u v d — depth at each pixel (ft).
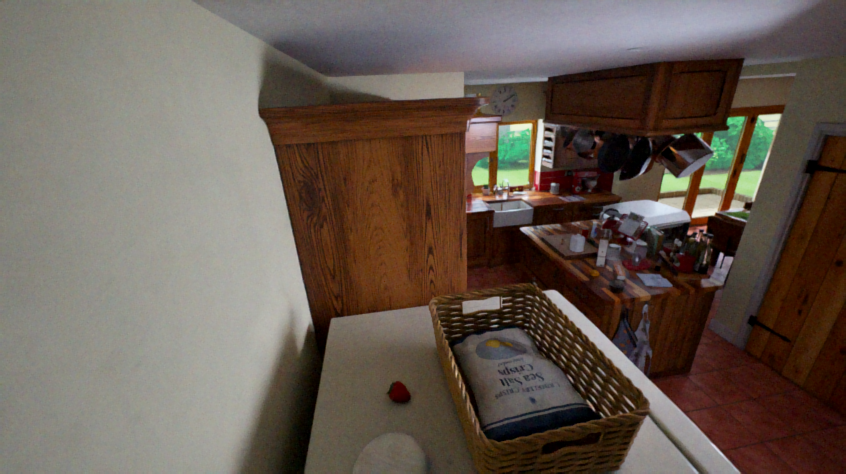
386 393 2.079
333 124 2.363
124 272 0.915
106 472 0.795
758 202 9.631
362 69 4.942
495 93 15.194
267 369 1.846
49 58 0.764
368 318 2.805
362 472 1.544
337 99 6.251
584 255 10.277
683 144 7.679
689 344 9.382
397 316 2.811
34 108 0.718
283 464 1.931
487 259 16.322
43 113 0.736
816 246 8.444
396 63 4.367
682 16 2.320
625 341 8.524
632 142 9.028
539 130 16.660
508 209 16.732
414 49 3.210
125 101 0.988
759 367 9.830
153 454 0.949
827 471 7.150
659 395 1.984
